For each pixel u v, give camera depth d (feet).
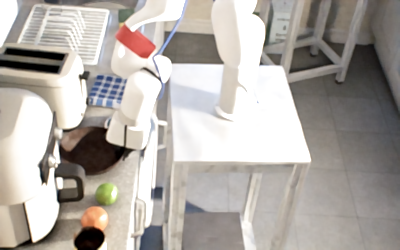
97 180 4.922
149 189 6.500
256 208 8.709
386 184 9.301
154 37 6.642
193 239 7.179
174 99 5.680
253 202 7.625
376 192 9.151
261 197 8.883
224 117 5.497
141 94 4.222
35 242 4.318
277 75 6.114
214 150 5.180
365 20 12.045
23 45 5.257
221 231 7.306
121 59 4.364
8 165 3.735
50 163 4.021
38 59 5.109
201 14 11.983
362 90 11.159
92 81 5.938
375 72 11.651
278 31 11.510
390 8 10.936
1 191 3.841
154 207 8.570
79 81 5.194
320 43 11.473
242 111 5.497
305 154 5.233
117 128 4.634
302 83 11.179
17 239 4.243
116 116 4.600
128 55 4.380
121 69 4.393
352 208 8.858
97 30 6.680
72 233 4.488
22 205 4.062
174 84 5.860
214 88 5.862
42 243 4.397
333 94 10.991
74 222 4.569
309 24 12.124
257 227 8.437
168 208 7.619
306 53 11.975
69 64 5.095
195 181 9.028
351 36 10.477
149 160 6.468
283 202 5.682
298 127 5.507
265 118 5.569
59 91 4.990
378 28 11.539
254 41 4.825
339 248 8.266
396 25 10.573
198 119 5.482
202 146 5.207
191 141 5.246
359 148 9.899
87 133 5.186
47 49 5.238
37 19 6.757
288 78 10.507
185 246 7.090
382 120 10.518
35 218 4.156
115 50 4.380
